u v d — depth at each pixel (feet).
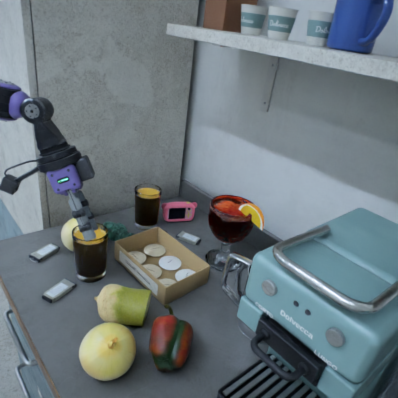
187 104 3.550
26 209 3.458
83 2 2.532
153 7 2.884
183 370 1.993
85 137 3.004
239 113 3.186
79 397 1.777
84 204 2.046
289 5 2.579
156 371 1.966
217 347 2.163
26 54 2.451
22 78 2.625
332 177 2.627
